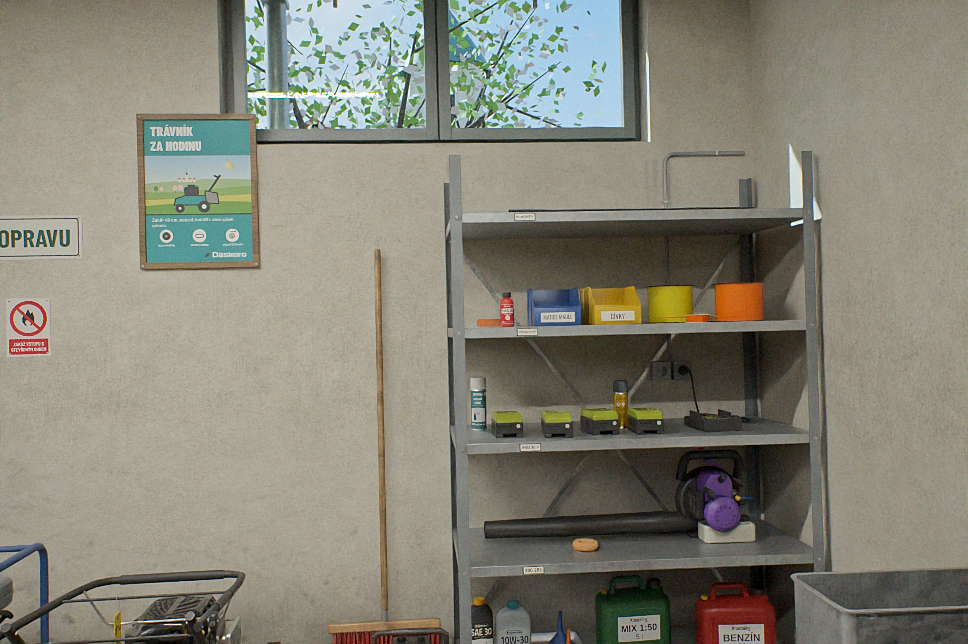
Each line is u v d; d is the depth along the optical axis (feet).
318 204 10.203
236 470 10.091
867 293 8.039
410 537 10.233
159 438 10.031
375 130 10.554
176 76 10.100
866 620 4.505
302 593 10.130
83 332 9.983
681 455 10.493
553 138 10.719
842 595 5.160
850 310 8.355
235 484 10.089
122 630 9.973
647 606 9.528
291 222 10.177
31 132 9.970
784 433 8.849
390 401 10.237
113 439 9.992
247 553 10.089
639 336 10.474
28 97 9.972
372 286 10.239
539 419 10.368
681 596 10.470
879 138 7.784
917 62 7.194
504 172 10.376
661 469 10.473
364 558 10.190
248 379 10.115
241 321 10.118
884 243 7.735
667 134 10.533
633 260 10.481
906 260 7.401
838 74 8.498
